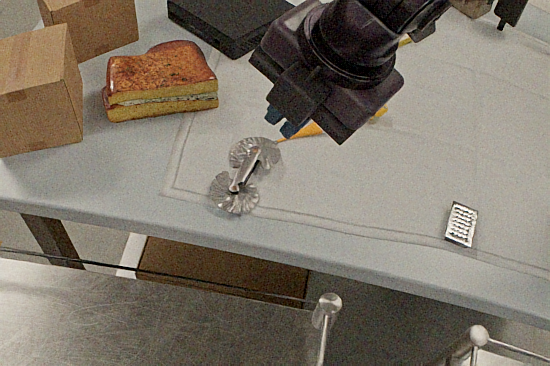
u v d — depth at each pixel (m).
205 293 0.538
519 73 0.663
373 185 0.584
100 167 0.574
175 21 0.642
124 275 1.230
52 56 0.493
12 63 0.489
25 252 0.498
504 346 0.496
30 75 0.485
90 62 0.621
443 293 0.562
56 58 0.492
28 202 0.559
